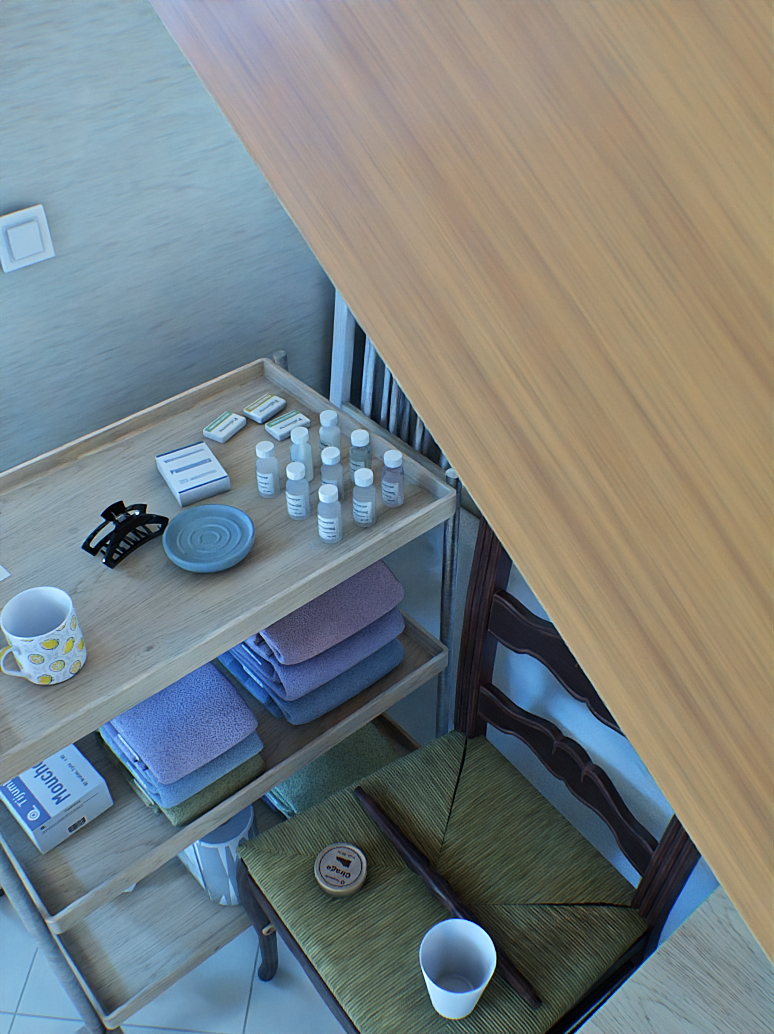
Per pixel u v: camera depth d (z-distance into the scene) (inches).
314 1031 62.58
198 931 61.01
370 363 71.87
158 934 60.86
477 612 52.38
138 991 58.14
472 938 45.35
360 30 13.41
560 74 11.13
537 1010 46.22
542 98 11.49
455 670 69.81
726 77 9.56
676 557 13.27
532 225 12.57
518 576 62.20
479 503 16.41
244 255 65.87
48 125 52.39
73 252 57.35
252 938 67.38
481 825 53.91
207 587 47.87
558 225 12.22
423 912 50.22
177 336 65.65
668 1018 40.66
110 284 60.14
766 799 14.03
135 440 57.06
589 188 11.57
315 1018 63.21
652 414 12.43
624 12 10.11
